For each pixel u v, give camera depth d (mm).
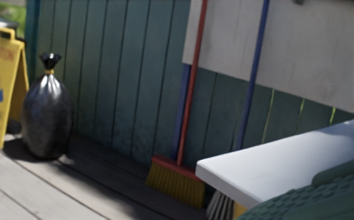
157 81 1886
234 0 1543
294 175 308
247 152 339
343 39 1354
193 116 1818
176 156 1834
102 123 2107
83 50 2107
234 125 1721
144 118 1960
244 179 289
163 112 1897
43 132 1773
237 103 1698
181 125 1795
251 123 1680
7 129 2116
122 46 1970
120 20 1939
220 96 1733
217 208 1633
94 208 1571
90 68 2090
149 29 1862
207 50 1640
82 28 2076
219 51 1613
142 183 1842
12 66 1862
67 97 1865
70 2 2095
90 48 2068
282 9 1452
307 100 1540
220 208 1596
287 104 1586
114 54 1991
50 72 1829
